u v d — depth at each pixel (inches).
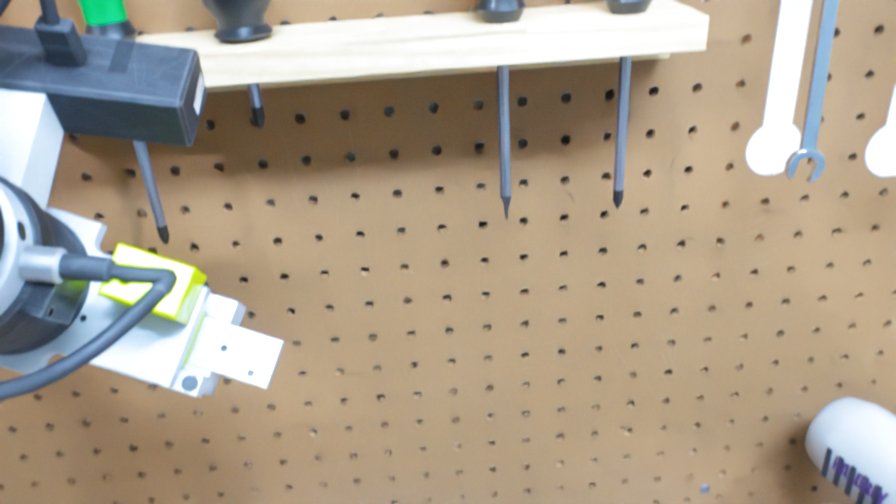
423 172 16.87
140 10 14.86
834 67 16.33
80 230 11.14
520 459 21.13
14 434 19.58
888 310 19.51
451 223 17.51
